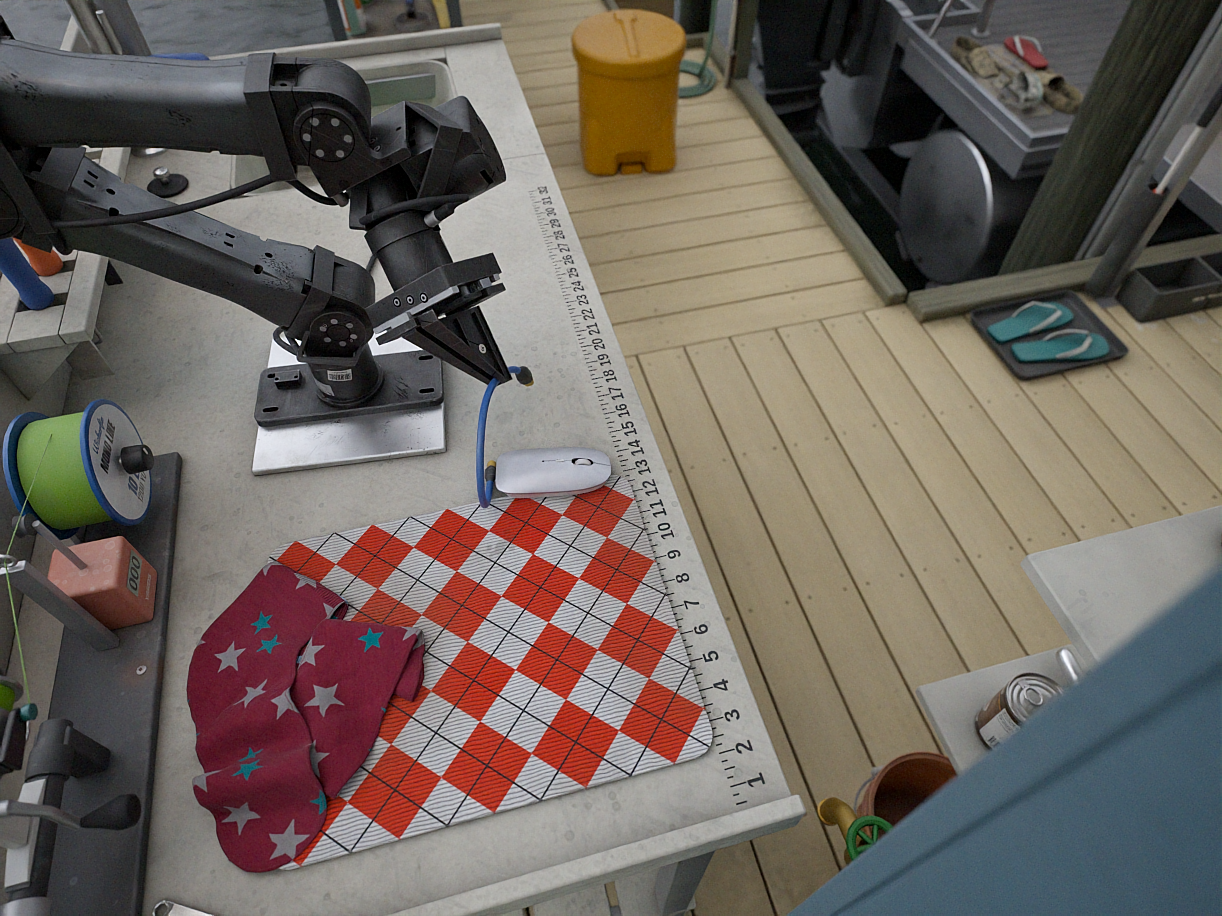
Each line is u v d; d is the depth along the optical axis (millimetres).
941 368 2090
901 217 3627
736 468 1887
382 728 605
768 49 3546
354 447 768
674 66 2379
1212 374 2077
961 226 3217
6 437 608
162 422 800
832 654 1598
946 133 3194
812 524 1789
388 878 546
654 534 718
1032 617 1648
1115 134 2116
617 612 665
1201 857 167
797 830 1396
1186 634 158
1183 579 757
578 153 2719
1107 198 2263
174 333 880
